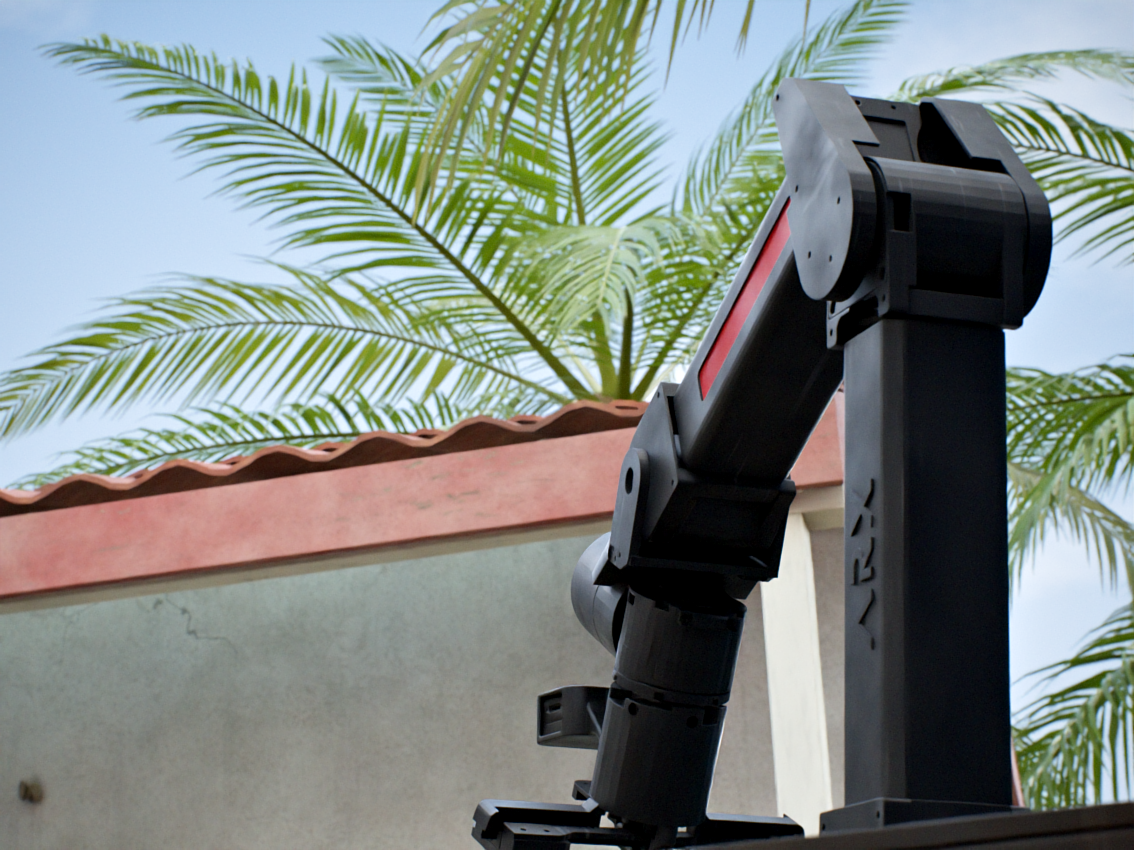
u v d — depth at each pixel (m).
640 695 1.337
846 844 0.600
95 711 6.910
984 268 1.089
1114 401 14.888
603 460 5.435
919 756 1.037
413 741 6.673
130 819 6.767
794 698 5.243
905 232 1.076
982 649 1.054
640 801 1.328
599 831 1.334
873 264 1.085
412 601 6.825
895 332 1.073
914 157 1.158
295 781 6.704
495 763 6.599
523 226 15.918
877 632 1.054
